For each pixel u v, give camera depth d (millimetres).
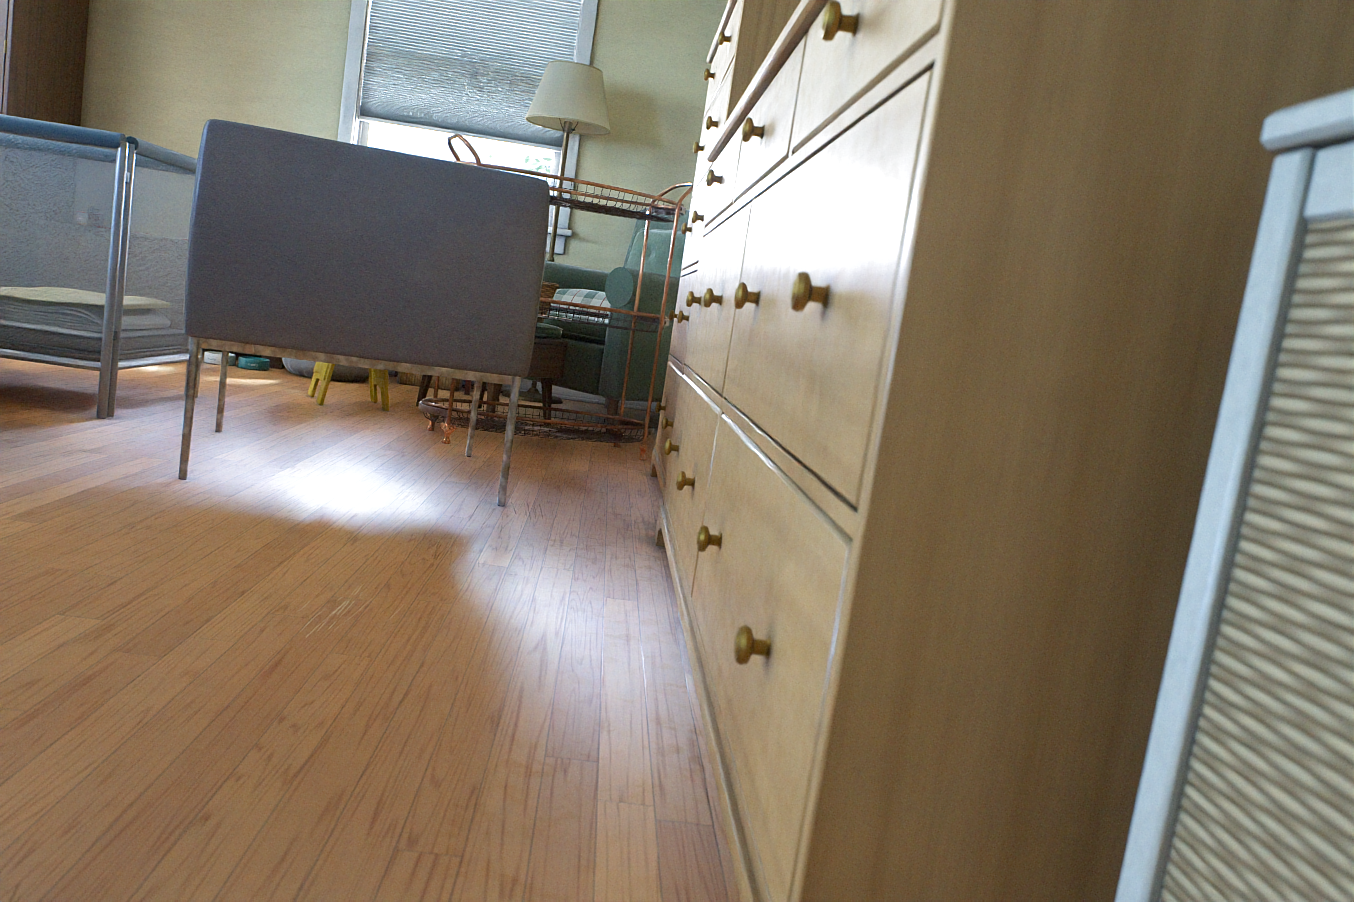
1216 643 521
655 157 4945
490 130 4907
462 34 4848
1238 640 504
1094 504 626
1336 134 469
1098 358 615
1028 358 612
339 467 2539
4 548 1549
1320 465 464
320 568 1683
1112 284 609
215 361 4322
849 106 848
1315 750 444
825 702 649
